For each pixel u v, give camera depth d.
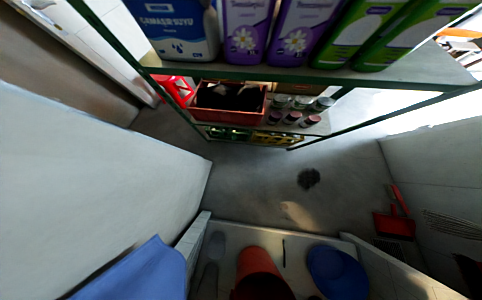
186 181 0.591
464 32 1.102
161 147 0.343
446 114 1.374
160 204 0.402
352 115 1.397
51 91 0.801
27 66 0.698
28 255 0.142
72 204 0.172
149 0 0.213
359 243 0.748
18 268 0.136
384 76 0.290
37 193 0.138
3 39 0.617
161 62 0.339
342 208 0.964
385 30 0.249
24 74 0.694
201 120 0.735
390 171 1.085
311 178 1.076
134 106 1.412
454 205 0.746
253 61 0.309
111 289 0.195
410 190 0.941
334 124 1.344
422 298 0.489
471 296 0.643
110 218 0.234
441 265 0.746
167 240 0.518
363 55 0.274
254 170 1.123
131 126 1.393
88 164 0.181
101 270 0.239
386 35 0.235
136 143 0.257
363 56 0.274
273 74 0.305
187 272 0.523
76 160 0.166
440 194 0.804
